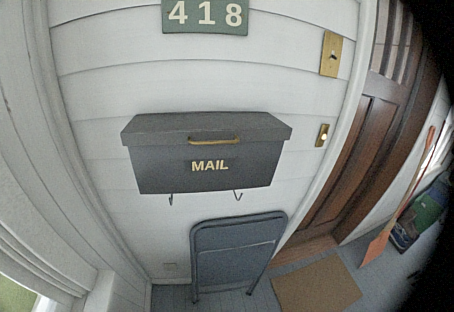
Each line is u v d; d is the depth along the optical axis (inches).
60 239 10.37
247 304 31.43
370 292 23.37
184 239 24.36
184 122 11.23
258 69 12.10
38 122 9.81
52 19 8.14
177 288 36.51
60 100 11.56
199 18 9.47
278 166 17.64
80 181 15.67
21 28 6.38
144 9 9.20
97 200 17.71
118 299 18.58
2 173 6.04
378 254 31.56
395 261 27.18
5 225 5.68
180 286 37.05
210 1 8.81
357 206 36.19
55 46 9.46
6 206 6.01
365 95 19.04
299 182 19.65
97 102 12.46
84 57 10.35
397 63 15.83
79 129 13.68
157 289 35.97
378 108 20.23
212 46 10.91
